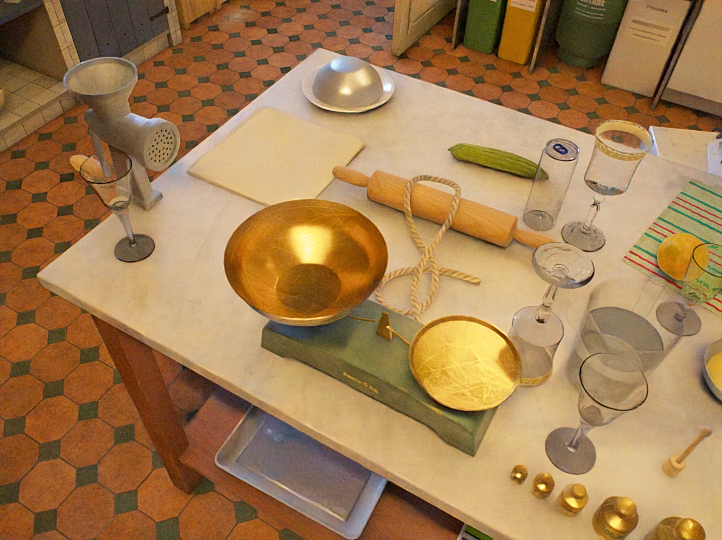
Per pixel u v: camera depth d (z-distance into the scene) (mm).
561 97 2924
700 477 794
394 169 1192
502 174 1189
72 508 1598
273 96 1348
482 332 800
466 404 730
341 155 1198
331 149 1209
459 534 1378
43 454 1693
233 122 1281
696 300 898
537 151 1239
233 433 1508
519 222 1101
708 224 1107
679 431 836
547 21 2898
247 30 3282
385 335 829
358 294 807
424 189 1070
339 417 838
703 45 2612
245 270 822
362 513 1407
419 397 783
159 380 1275
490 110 1331
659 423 843
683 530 670
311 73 1378
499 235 1026
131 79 969
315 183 1143
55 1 2476
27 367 1876
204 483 1650
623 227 1099
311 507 1413
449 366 765
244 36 3239
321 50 1483
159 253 1032
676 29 2691
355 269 843
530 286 1002
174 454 1460
